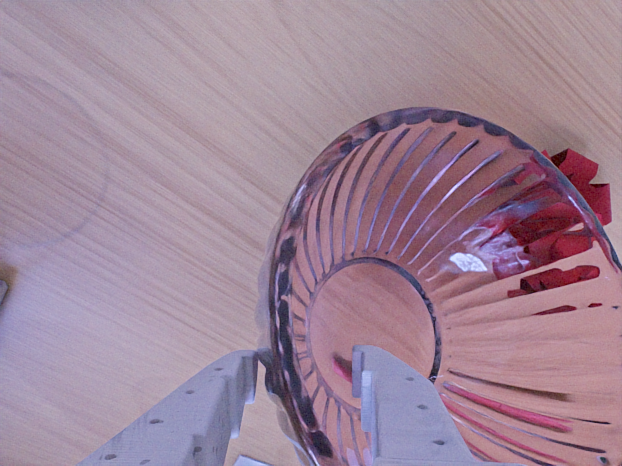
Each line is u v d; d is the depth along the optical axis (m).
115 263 0.168
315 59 0.167
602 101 0.198
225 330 0.184
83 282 0.167
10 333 0.165
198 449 0.076
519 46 0.184
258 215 0.176
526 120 0.192
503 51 0.183
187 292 0.177
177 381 0.184
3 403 0.171
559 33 0.186
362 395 0.098
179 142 0.163
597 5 0.187
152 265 0.171
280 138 0.171
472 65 0.181
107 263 0.167
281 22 0.161
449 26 0.175
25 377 0.170
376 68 0.173
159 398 0.184
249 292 0.182
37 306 0.165
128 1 0.149
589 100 0.197
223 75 0.161
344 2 0.165
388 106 0.177
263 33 0.161
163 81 0.157
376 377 0.093
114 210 0.164
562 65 0.190
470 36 0.178
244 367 0.105
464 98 0.184
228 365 0.099
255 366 0.110
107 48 0.151
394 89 0.176
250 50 0.161
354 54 0.170
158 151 0.162
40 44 0.147
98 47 0.151
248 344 0.188
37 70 0.148
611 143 0.204
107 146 0.158
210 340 0.184
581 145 0.201
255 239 0.178
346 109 0.174
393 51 0.173
